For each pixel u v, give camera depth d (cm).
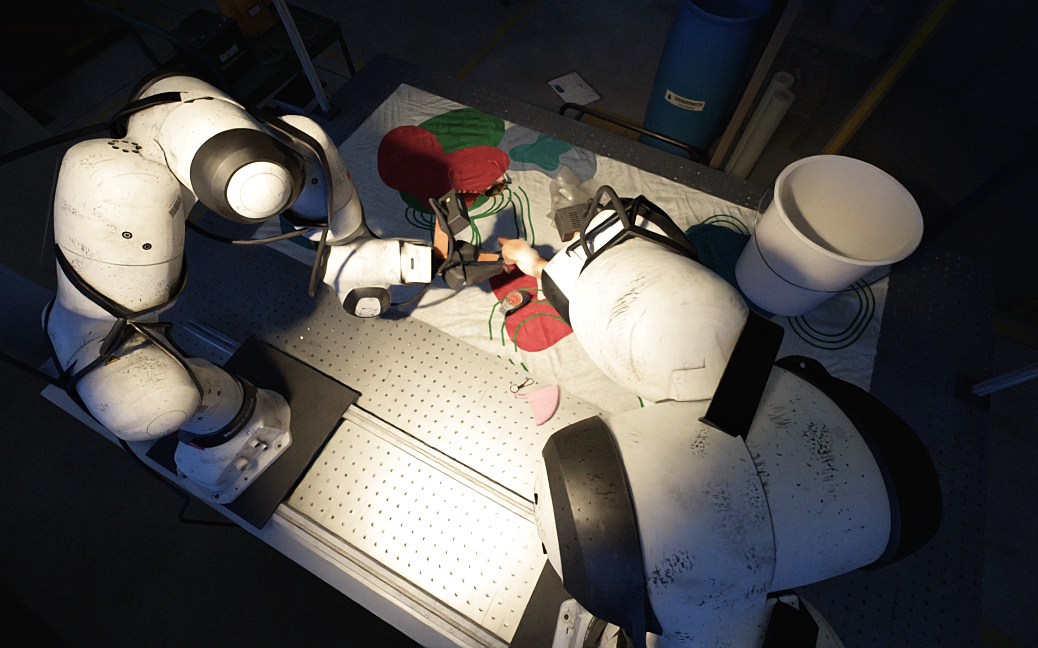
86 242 45.6
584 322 33.5
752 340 26.1
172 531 167.1
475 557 82.8
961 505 87.4
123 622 154.3
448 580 81.1
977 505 87.4
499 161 127.8
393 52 297.4
